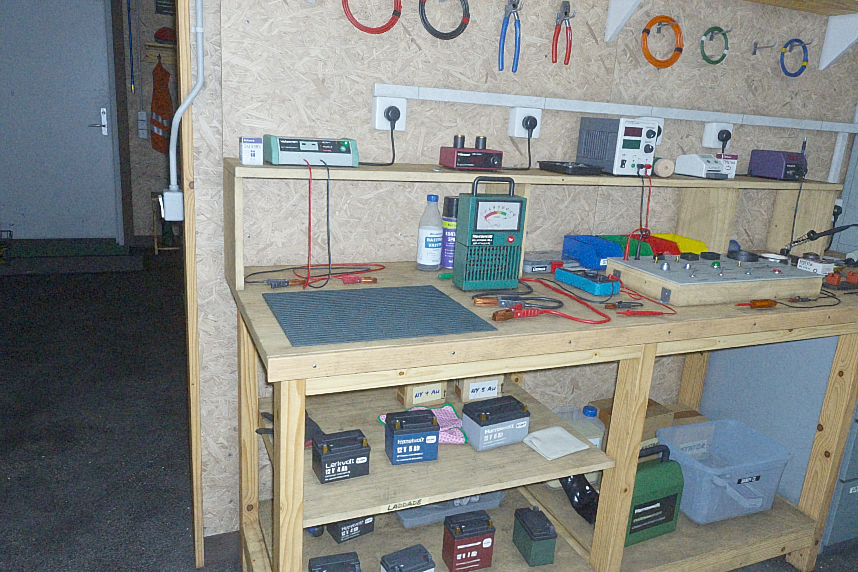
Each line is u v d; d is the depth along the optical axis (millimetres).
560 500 2000
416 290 1559
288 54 1594
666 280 1616
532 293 1619
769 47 2124
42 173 5374
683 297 1590
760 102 2250
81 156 5454
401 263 1839
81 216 5572
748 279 1666
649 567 1724
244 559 1843
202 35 1506
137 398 2881
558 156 1980
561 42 1883
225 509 1861
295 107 1633
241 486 1792
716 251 2085
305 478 1435
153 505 2143
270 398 1808
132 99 5380
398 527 1817
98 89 5377
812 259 2080
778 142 2335
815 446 1977
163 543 1966
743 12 2118
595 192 2071
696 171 2009
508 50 1823
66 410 2731
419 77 1741
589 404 2234
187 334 1736
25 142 5270
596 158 1897
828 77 2349
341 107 1679
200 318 1690
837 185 2169
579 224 2079
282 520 1237
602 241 2022
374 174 1516
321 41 1616
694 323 1483
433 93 1745
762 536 1891
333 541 1740
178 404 2852
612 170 1833
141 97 5381
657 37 2010
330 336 1213
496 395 1898
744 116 2208
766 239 2442
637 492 1768
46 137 5319
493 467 1533
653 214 2190
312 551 1696
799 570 2044
